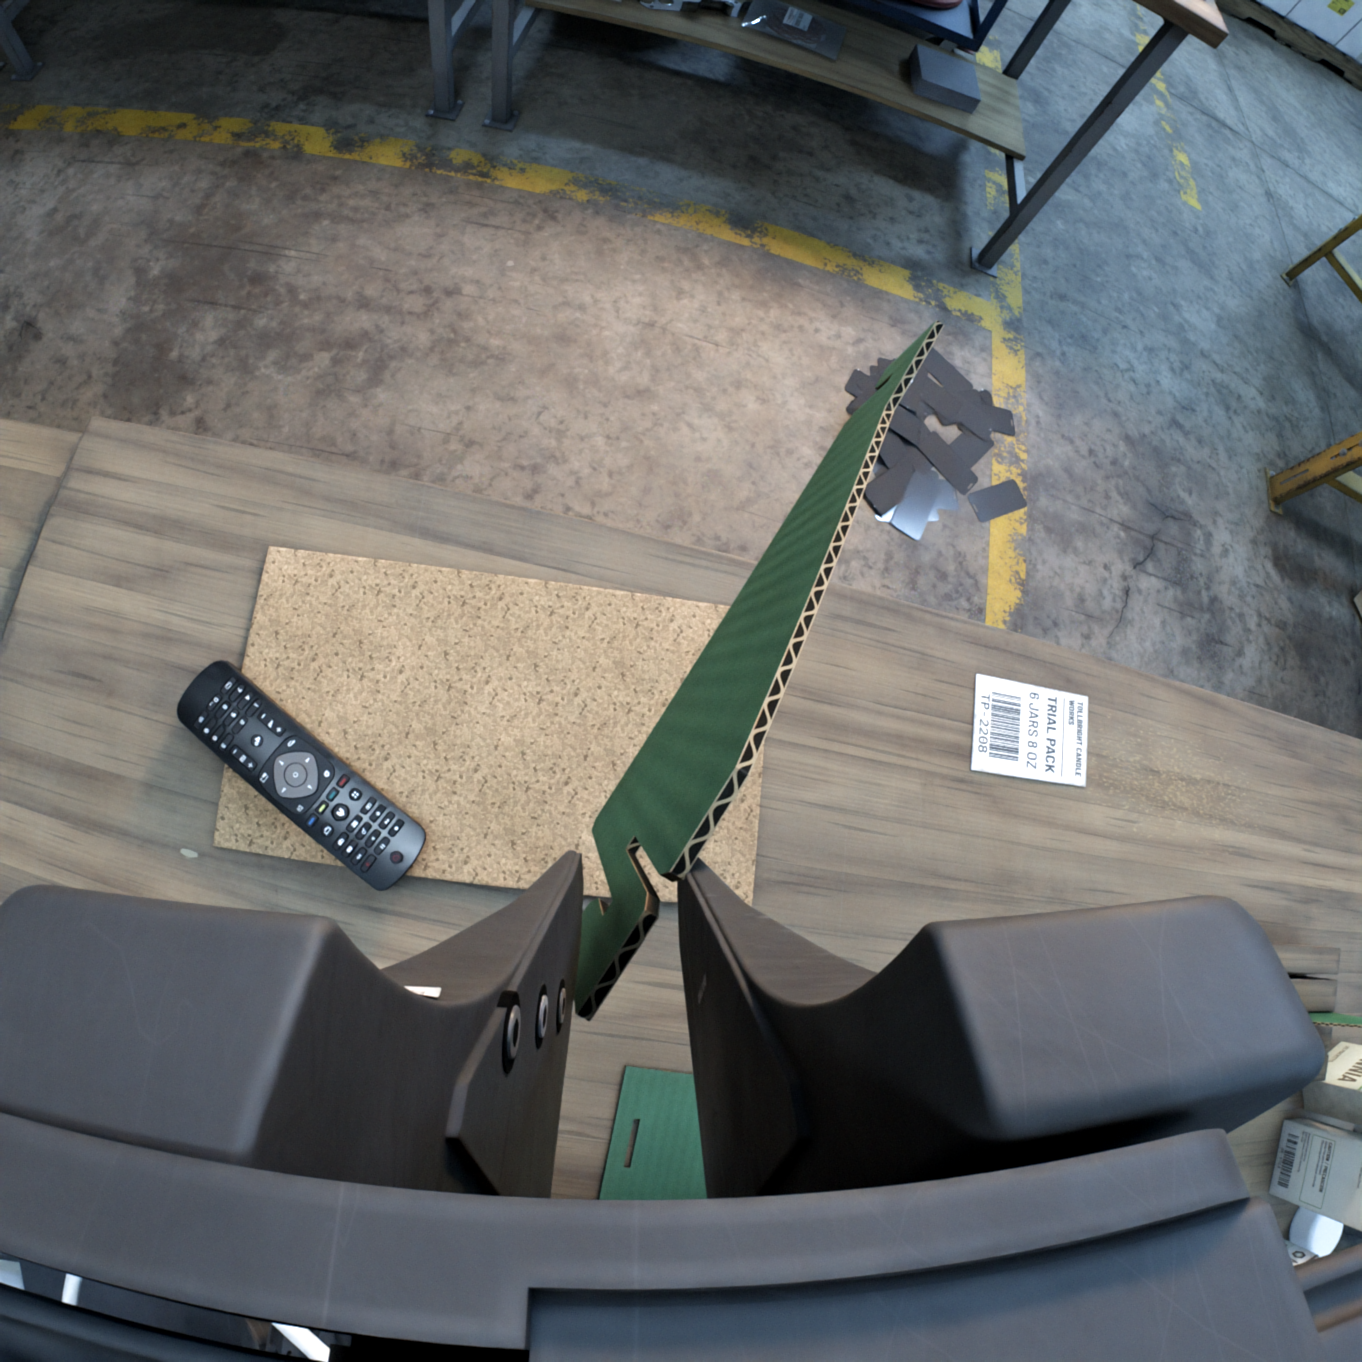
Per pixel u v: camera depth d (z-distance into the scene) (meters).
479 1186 0.059
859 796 0.523
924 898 0.515
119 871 0.422
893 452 1.573
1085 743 0.565
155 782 0.440
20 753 0.424
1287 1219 0.507
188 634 0.464
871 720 0.537
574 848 0.477
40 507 0.497
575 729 0.494
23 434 0.506
